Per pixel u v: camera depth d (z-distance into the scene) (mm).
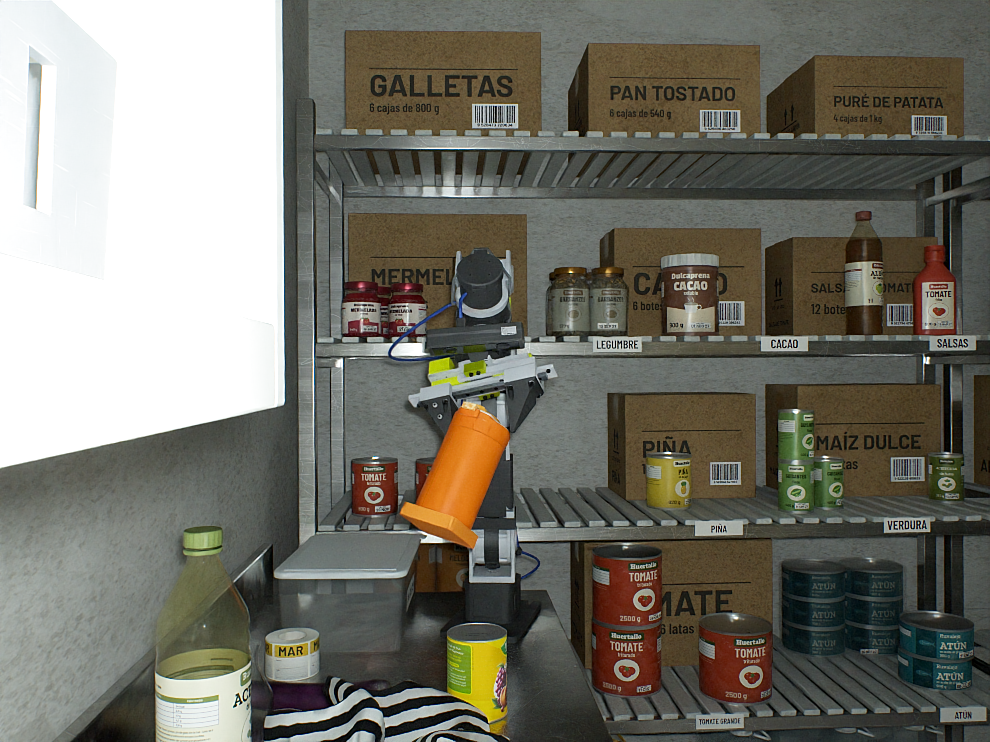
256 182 296
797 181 2149
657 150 1732
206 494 1264
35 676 740
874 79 1857
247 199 296
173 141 294
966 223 2319
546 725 1023
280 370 303
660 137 1734
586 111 1849
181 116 294
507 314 1185
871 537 2307
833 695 1838
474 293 1093
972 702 1787
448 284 1981
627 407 2001
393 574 1265
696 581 2017
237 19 295
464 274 1103
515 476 2253
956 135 1767
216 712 720
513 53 1810
